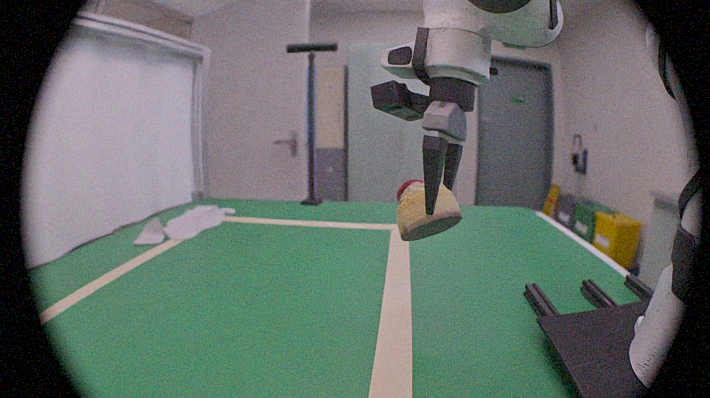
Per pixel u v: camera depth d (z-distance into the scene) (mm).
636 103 1645
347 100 3256
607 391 160
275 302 409
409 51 323
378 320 373
